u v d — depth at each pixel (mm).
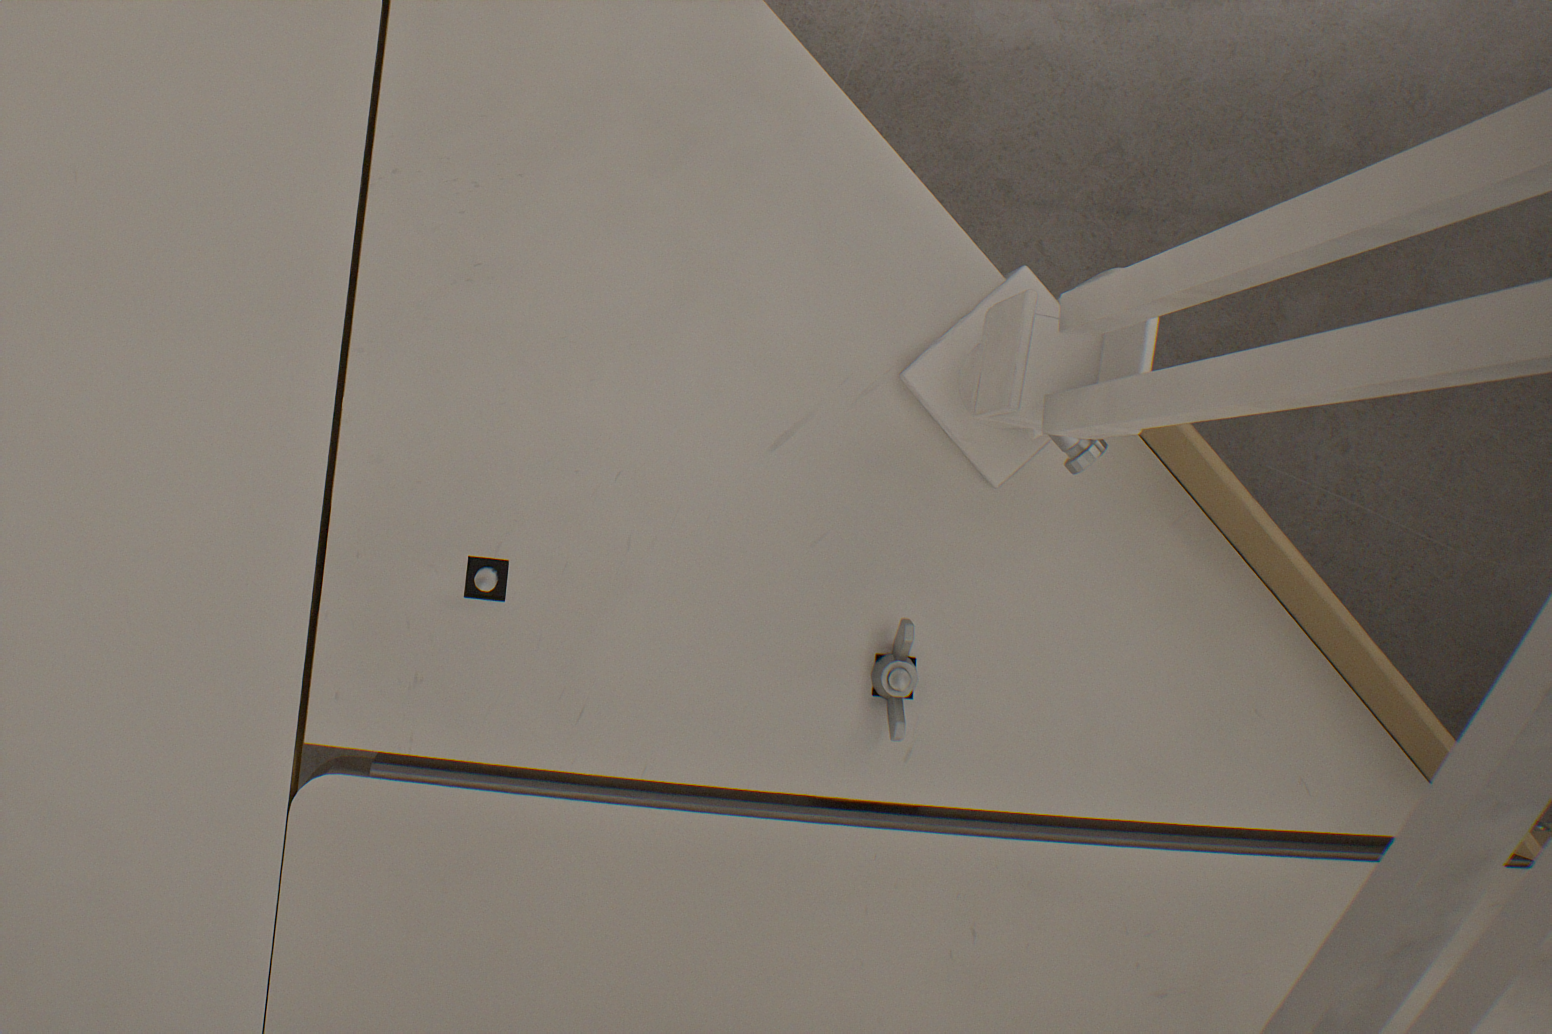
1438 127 1421
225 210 557
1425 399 1386
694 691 531
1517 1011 200
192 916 522
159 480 544
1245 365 331
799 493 540
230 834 526
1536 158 237
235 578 539
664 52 563
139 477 544
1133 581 534
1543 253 1403
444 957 519
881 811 531
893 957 517
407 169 558
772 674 531
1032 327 460
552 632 534
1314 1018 244
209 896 523
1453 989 210
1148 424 401
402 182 557
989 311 499
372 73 563
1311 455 1380
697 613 535
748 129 558
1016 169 1422
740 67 562
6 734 532
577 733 529
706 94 560
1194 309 1401
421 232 555
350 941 520
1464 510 1370
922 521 538
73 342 551
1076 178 1420
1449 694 1347
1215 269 360
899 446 542
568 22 565
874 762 526
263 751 530
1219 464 505
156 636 536
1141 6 1442
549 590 537
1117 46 1437
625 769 527
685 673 532
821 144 557
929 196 554
